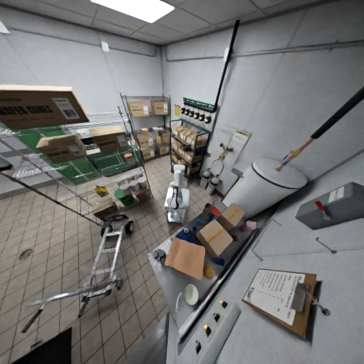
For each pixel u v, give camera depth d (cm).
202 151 252.5
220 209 146.9
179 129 243.6
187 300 81.2
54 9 122.3
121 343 113.9
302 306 32.3
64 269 153.0
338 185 76.3
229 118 168.4
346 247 39.6
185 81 208.1
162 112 275.9
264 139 142.1
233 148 182.3
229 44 130.5
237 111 154.7
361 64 75.9
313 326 29.9
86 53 174.1
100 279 148.0
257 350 35.1
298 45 92.9
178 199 104.8
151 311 130.8
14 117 71.9
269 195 114.0
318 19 81.4
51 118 82.0
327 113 95.2
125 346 112.8
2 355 104.9
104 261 162.5
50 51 155.2
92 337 115.3
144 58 218.5
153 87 260.4
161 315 129.1
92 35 167.1
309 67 93.0
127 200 202.3
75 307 129.1
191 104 208.3
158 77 253.5
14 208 213.0
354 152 92.4
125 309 130.5
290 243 65.1
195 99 199.7
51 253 165.2
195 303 83.2
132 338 116.5
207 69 164.4
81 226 196.8
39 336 113.6
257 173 113.5
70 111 85.7
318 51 86.7
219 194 267.3
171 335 83.4
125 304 133.4
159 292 142.8
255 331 40.2
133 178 198.7
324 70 88.0
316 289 36.4
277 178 102.1
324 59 86.1
